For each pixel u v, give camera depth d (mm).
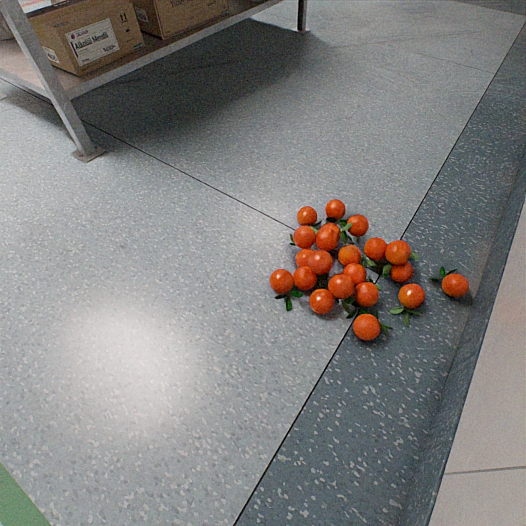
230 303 813
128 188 1060
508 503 336
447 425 574
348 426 651
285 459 615
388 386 699
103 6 1063
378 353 743
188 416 657
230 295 827
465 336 740
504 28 2006
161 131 1258
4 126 1261
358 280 805
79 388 685
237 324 780
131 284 841
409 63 1673
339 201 954
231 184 1080
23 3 2119
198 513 565
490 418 458
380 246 824
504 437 403
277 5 2178
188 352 736
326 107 1389
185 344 747
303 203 1032
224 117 1326
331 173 1124
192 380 699
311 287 815
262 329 773
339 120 1329
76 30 990
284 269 816
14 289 825
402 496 584
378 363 729
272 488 588
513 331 533
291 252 913
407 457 621
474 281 867
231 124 1296
